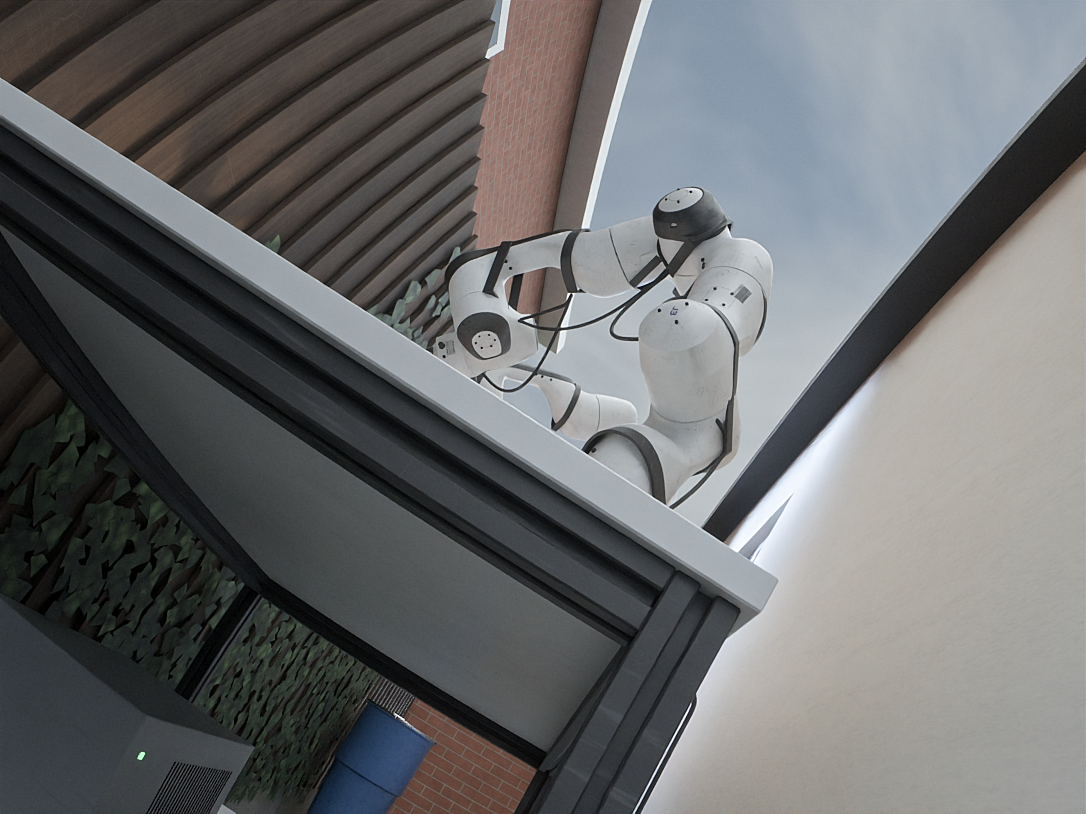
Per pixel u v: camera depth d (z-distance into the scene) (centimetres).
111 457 86.2
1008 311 126.8
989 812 48.5
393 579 81.0
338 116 90.7
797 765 88.1
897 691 74.1
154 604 117.3
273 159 84.4
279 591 147.1
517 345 112.0
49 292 47.8
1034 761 47.3
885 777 65.4
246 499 83.3
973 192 180.7
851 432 212.6
